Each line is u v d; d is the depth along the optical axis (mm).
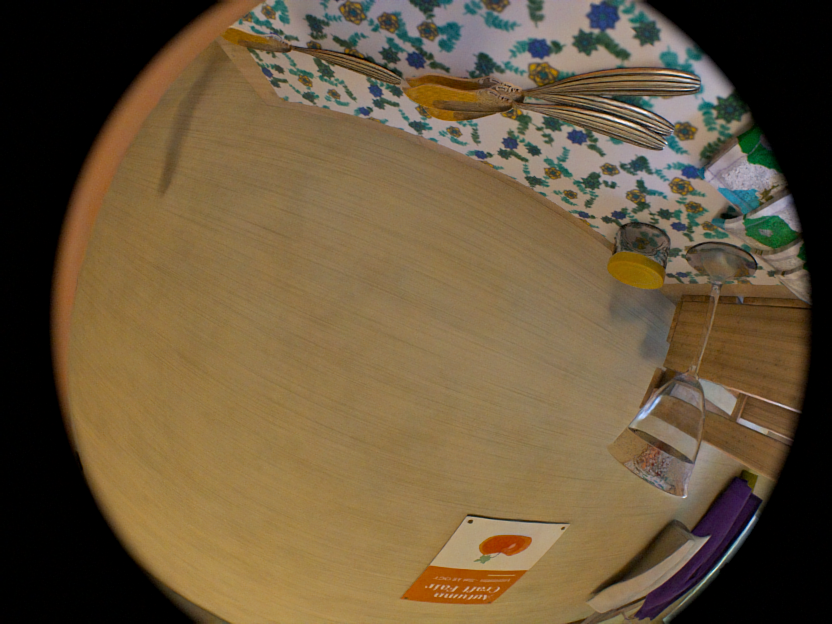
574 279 293
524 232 281
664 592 385
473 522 322
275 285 263
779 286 96
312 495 299
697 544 299
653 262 164
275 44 106
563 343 301
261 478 290
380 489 305
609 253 293
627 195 155
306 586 328
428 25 85
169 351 256
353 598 340
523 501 330
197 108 213
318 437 289
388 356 284
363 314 276
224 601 331
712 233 121
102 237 214
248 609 338
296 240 260
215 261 251
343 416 288
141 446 264
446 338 287
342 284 271
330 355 278
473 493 318
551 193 214
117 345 241
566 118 111
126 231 223
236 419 277
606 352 310
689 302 224
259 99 227
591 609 459
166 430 267
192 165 228
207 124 221
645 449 139
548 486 330
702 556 346
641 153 110
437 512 318
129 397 253
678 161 94
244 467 286
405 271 275
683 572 372
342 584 331
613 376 316
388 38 100
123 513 274
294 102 193
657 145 90
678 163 96
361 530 313
